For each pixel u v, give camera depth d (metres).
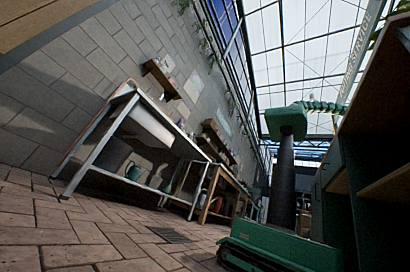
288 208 0.709
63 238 0.371
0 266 0.217
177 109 2.233
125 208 1.059
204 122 2.875
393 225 0.502
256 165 7.496
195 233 1.113
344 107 1.120
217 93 3.392
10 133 0.833
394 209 0.523
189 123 2.506
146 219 0.979
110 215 0.746
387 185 0.437
